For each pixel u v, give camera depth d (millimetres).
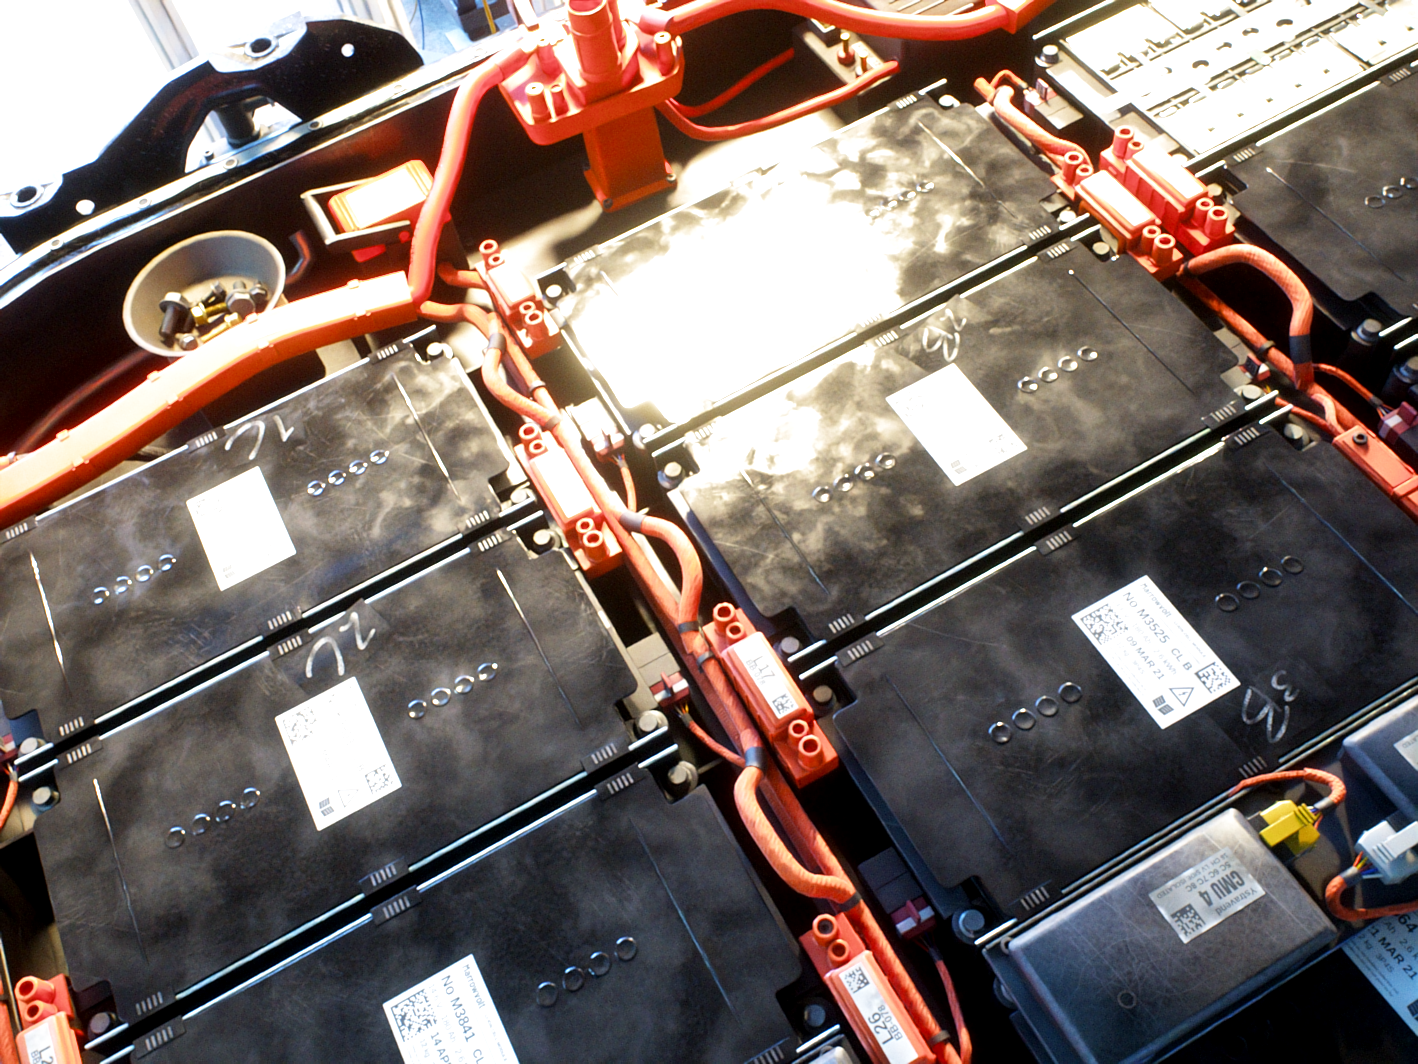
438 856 724
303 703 784
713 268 926
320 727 773
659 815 717
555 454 848
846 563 785
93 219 1033
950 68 1117
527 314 918
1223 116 950
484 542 827
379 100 1065
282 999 691
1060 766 702
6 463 925
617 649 775
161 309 1023
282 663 800
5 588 858
